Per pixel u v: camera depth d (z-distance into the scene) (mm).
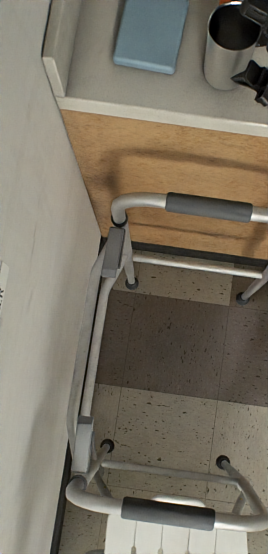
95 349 1251
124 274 1720
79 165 1109
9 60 628
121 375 1675
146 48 835
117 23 860
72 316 1323
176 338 1694
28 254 833
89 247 1439
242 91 847
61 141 946
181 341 1693
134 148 993
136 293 1712
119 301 1708
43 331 1018
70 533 1607
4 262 718
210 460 1644
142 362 1682
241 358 1689
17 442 936
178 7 846
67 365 1352
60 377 1275
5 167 668
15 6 623
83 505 855
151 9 844
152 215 1365
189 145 951
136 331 1695
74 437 1017
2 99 624
